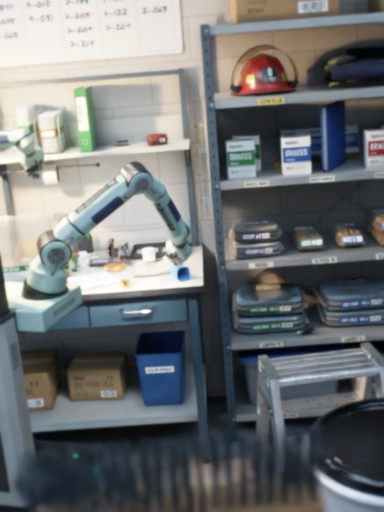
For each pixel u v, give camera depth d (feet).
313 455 2.862
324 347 12.210
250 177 11.234
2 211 12.834
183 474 2.813
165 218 9.662
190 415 11.580
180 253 10.338
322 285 12.439
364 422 6.246
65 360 13.595
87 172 12.652
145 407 11.882
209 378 13.699
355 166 11.474
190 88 12.275
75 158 12.587
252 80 11.024
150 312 10.898
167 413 11.633
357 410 6.439
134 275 11.240
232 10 11.103
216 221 11.207
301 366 8.916
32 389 11.934
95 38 12.028
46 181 12.117
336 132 11.360
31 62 12.129
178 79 12.235
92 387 12.170
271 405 8.649
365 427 6.166
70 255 9.119
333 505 5.596
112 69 12.189
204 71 10.608
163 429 12.767
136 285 10.847
